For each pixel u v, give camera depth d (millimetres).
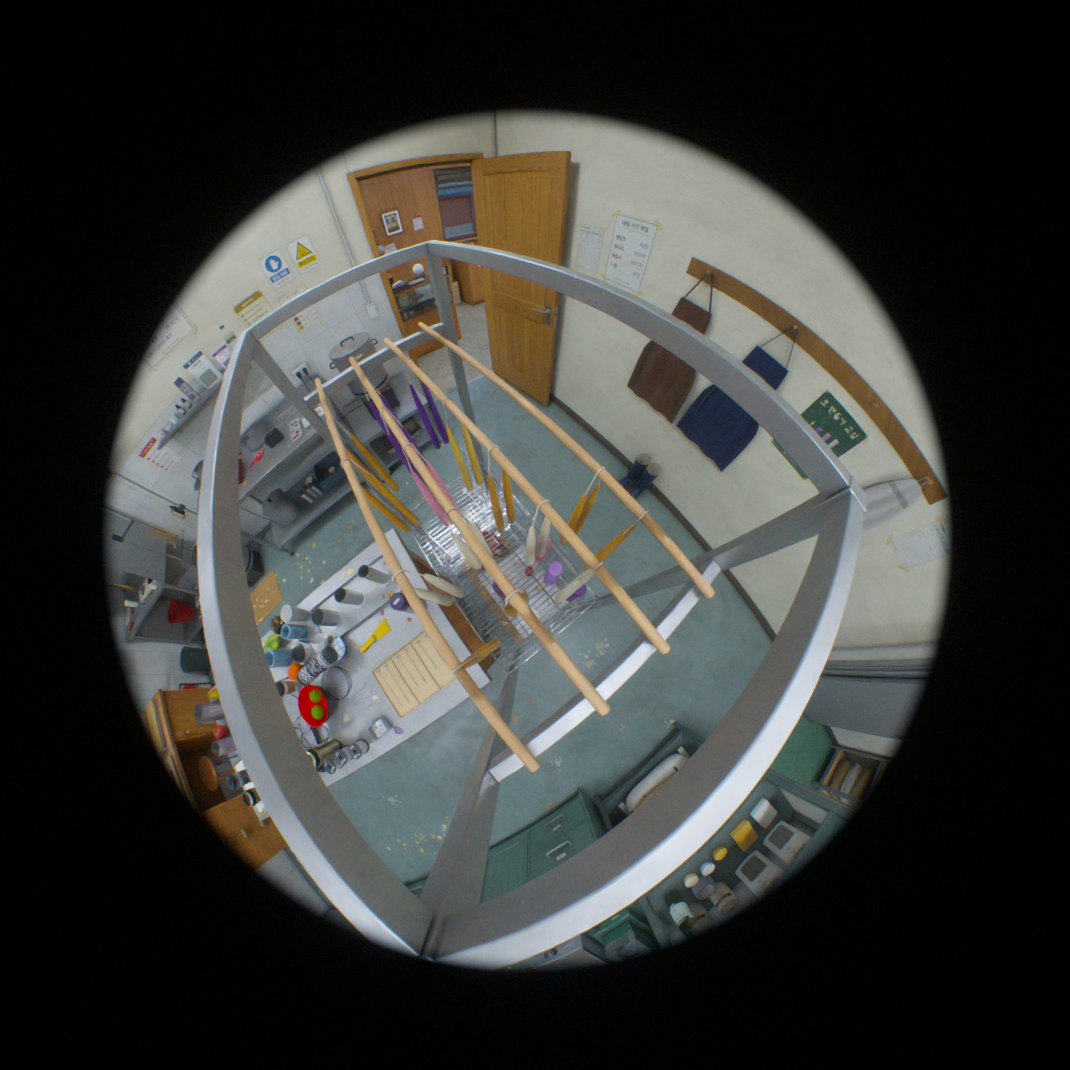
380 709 801
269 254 596
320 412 1331
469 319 3222
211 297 522
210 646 79
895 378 325
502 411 2432
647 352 1285
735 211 407
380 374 1520
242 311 723
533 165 642
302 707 723
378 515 2026
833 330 446
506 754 249
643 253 850
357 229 807
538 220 961
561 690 1585
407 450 356
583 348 1701
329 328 1236
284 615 823
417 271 2059
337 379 473
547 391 2262
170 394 651
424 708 813
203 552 98
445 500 325
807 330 536
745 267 563
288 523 1762
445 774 1356
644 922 393
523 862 879
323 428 538
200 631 1548
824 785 954
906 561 514
